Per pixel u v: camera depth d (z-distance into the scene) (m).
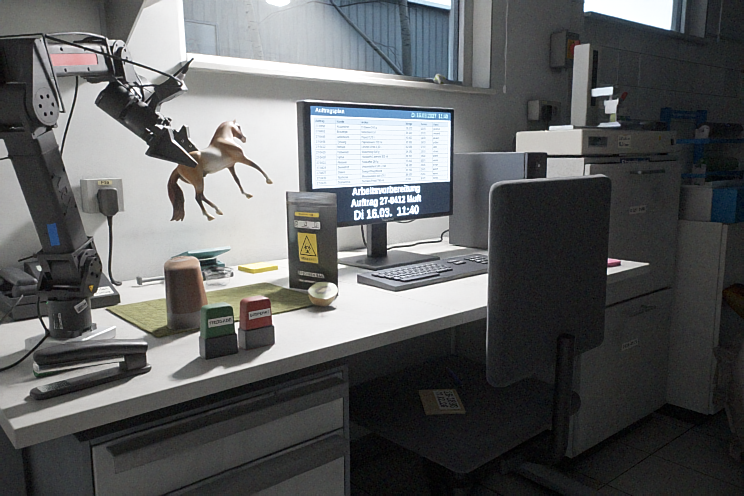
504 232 1.101
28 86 0.853
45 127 0.906
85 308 0.991
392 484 1.963
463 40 2.306
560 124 2.617
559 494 1.903
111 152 1.449
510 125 2.401
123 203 1.425
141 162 1.496
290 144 1.762
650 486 1.950
